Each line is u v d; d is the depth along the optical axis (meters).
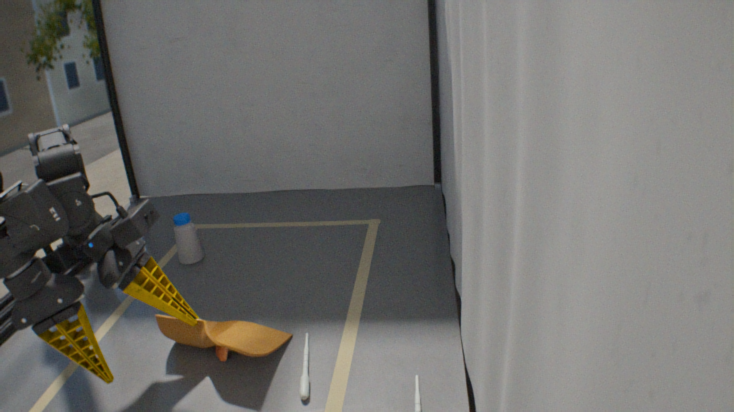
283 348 0.732
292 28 1.220
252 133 1.337
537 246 0.249
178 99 1.313
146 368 0.686
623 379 0.125
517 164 0.305
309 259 1.004
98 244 0.601
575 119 0.177
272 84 1.282
